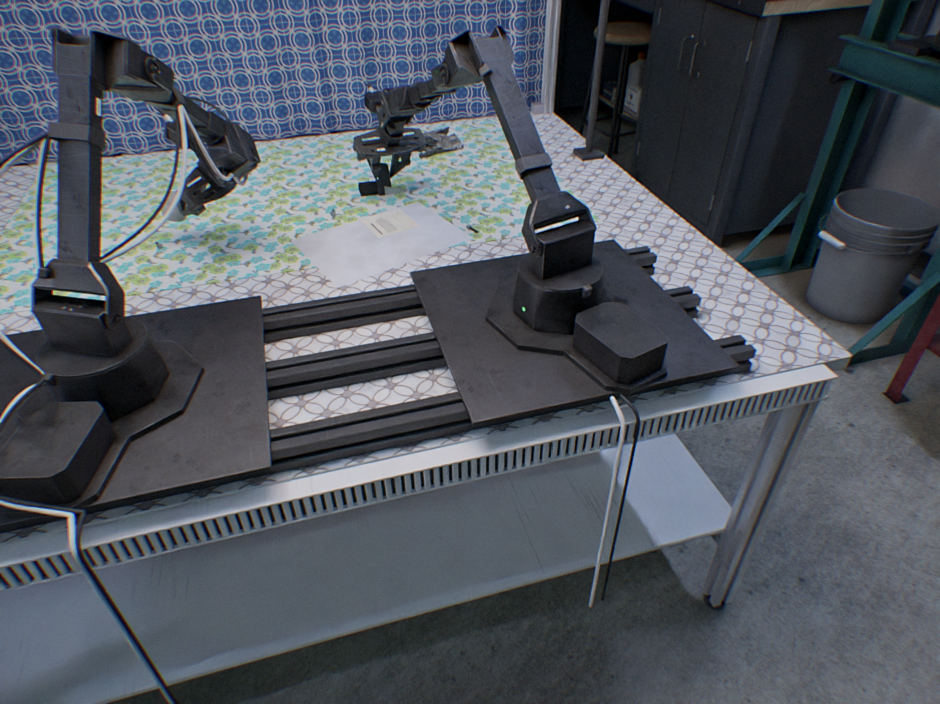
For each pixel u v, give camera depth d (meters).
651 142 2.801
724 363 0.878
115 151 1.644
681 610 1.398
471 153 1.616
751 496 1.174
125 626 0.747
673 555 1.505
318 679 1.294
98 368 0.760
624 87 3.220
